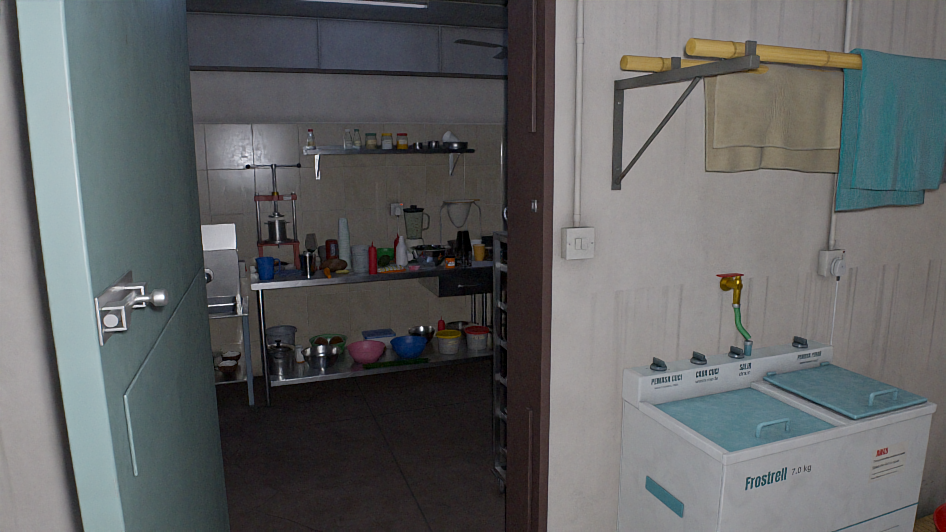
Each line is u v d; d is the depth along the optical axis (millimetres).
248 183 4145
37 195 501
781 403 1725
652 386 1727
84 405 540
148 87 835
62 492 1372
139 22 790
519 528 1975
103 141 592
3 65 1201
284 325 4325
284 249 4299
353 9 6166
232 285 3962
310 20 6474
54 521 1375
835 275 2034
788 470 1489
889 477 1640
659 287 1847
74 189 509
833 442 1530
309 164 4261
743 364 1833
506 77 4641
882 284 2195
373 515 2669
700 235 1869
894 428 1610
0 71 1201
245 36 6283
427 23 6889
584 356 1796
